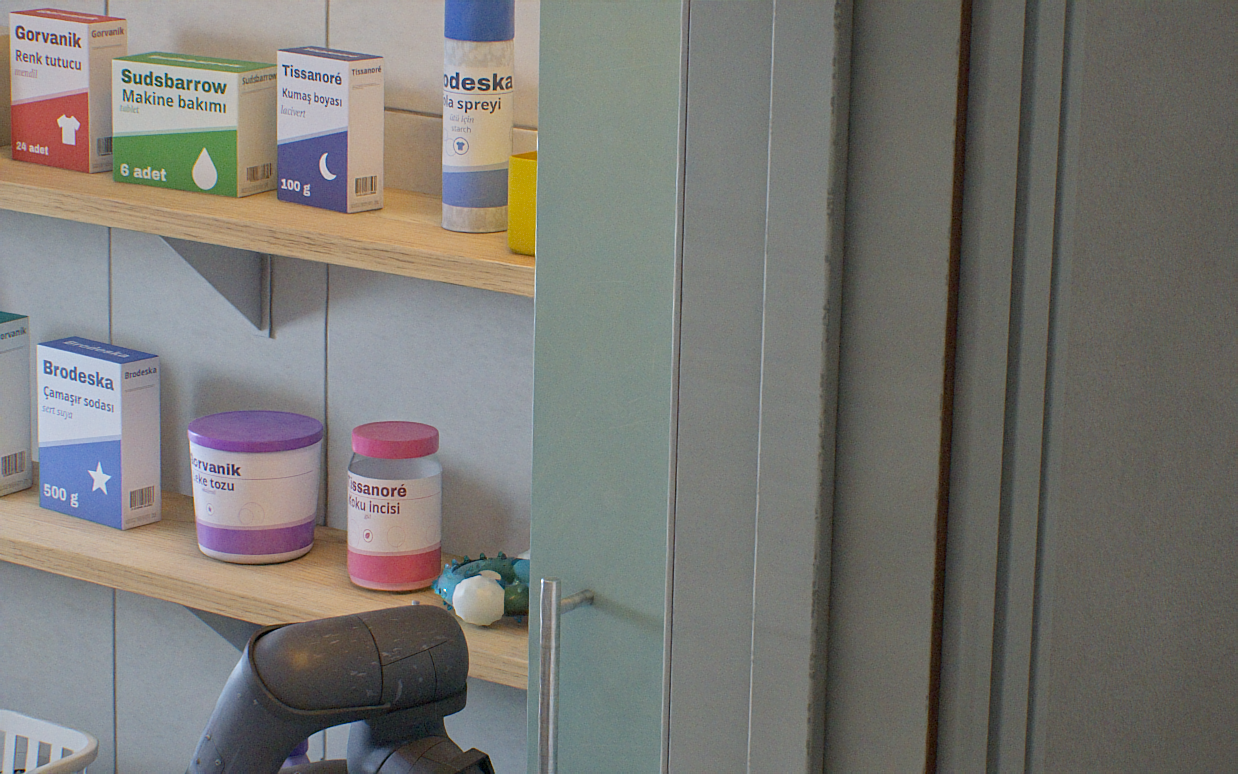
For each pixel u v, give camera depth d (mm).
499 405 2813
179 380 3019
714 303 1353
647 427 2007
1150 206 1426
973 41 1273
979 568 1319
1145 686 1496
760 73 1321
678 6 1941
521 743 2865
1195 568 1521
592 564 2050
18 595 3190
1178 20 1420
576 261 2016
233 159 2761
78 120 2860
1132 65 1391
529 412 2796
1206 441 1510
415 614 2500
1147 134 1413
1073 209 1332
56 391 2941
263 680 2438
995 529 1324
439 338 2837
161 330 3021
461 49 2609
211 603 2767
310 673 2435
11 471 3020
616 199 1991
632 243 1990
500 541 2839
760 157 1328
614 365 2013
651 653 2036
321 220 2680
